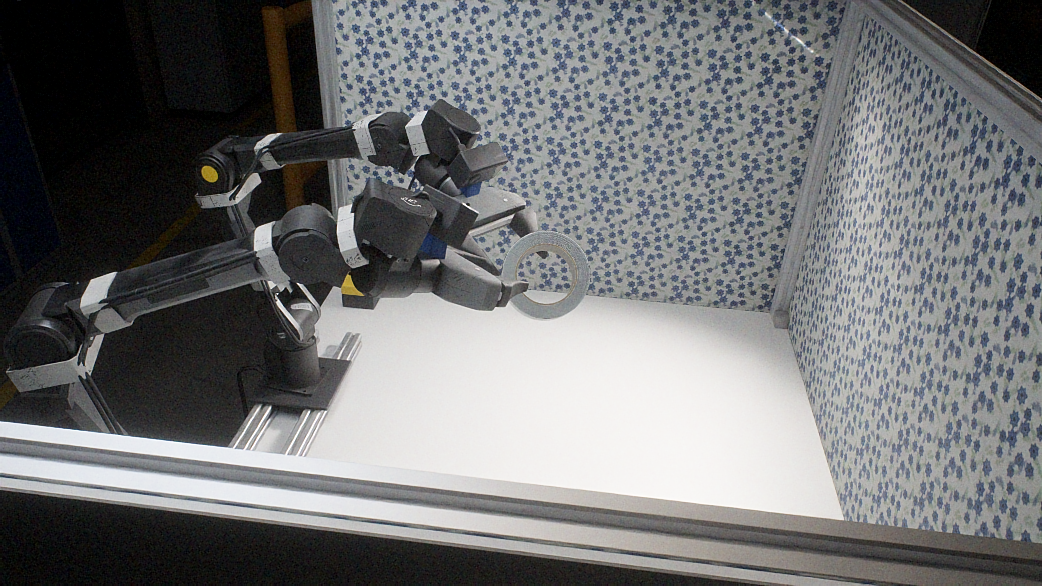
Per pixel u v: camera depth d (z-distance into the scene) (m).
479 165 1.015
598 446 1.320
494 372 1.481
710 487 1.249
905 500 0.993
